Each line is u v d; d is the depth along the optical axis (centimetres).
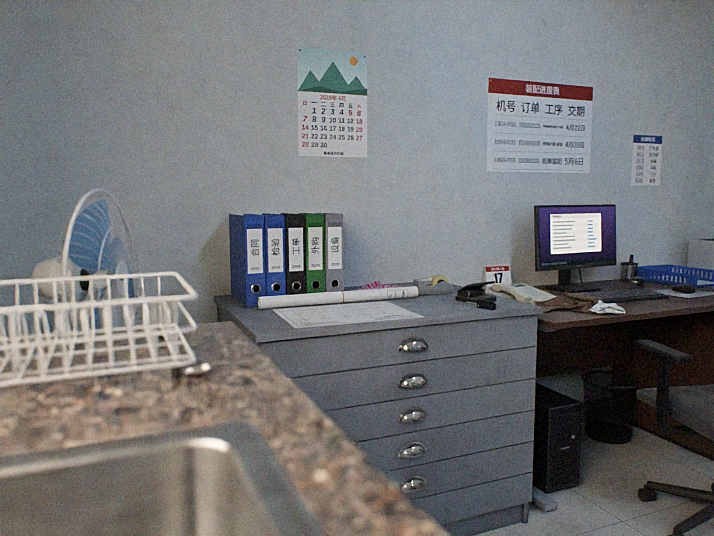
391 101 246.0
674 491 217.3
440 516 193.5
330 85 234.5
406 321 179.3
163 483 63.7
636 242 310.3
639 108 301.3
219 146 220.2
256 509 51.9
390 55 243.7
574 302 228.6
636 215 308.2
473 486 197.6
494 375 196.2
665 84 306.7
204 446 64.6
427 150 255.2
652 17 298.4
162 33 208.3
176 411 74.3
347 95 237.8
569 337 277.3
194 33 212.5
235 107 221.0
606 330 286.2
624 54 293.6
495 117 267.0
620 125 297.4
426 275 261.5
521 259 281.5
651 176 309.2
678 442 275.8
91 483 60.8
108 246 129.7
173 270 218.2
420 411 184.7
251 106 223.3
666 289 273.2
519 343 199.0
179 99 212.8
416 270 259.2
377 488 54.7
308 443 64.6
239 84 220.7
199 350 103.6
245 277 200.4
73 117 200.0
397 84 246.3
